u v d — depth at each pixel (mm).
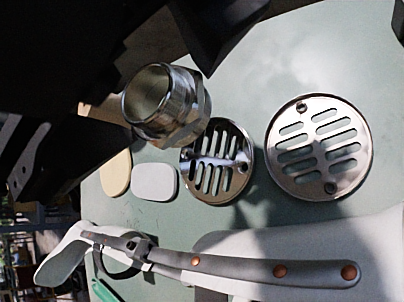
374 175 158
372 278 72
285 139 213
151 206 324
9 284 3294
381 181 154
